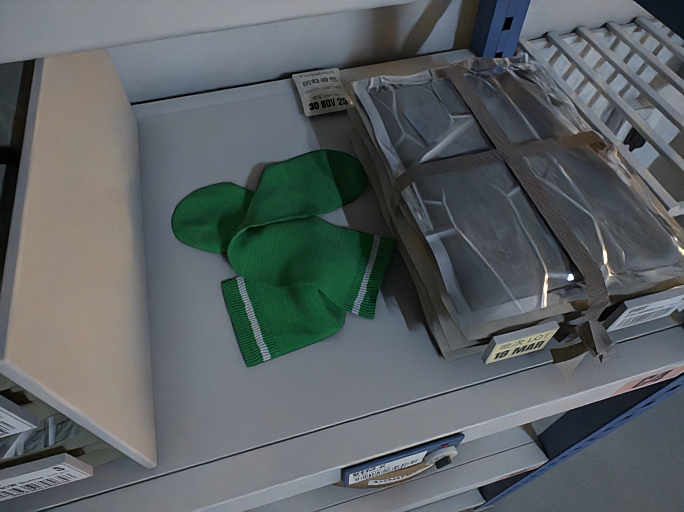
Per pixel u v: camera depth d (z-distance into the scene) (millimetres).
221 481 357
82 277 301
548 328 361
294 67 665
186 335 425
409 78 646
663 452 1249
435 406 389
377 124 474
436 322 406
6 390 265
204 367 408
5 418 254
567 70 812
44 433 316
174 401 391
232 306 440
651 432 1279
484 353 379
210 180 536
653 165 1129
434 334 420
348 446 371
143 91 632
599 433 630
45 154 288
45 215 268
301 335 423
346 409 387
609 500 1184
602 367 408
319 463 364
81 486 354
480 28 655
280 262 456
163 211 510
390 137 468
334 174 538
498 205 406
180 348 418
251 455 368
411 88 504
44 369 228
